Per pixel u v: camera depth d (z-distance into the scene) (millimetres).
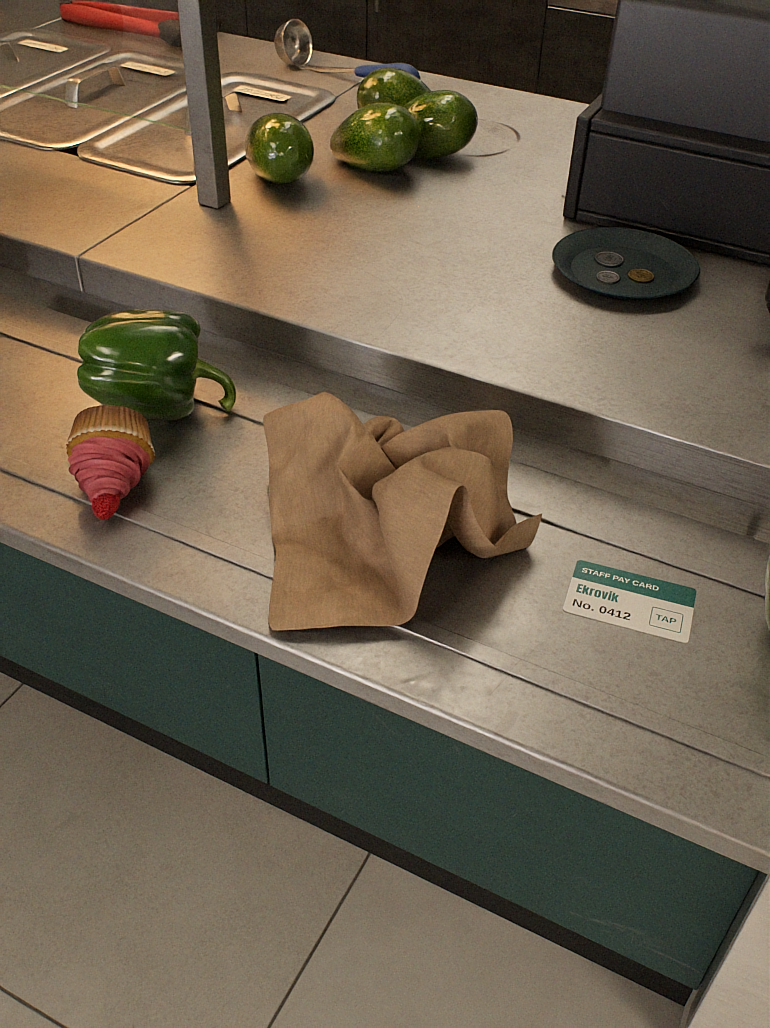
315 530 740
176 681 1365
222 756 1432
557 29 2218
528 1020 1303
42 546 734
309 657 659
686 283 907
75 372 896
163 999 1311
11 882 1427
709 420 773
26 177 1072
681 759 605
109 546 731
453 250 971
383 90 1121
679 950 1183
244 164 1111
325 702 1223
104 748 1599
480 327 866
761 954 1055
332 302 892
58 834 1484
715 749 608
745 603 704
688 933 1154
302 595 688
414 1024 1296
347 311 881
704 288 928
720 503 784
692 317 888
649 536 753
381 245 975
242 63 1363
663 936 1181
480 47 2320
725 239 961
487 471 696
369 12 2394
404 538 658
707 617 693
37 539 735
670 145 934
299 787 1380
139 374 787
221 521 754
